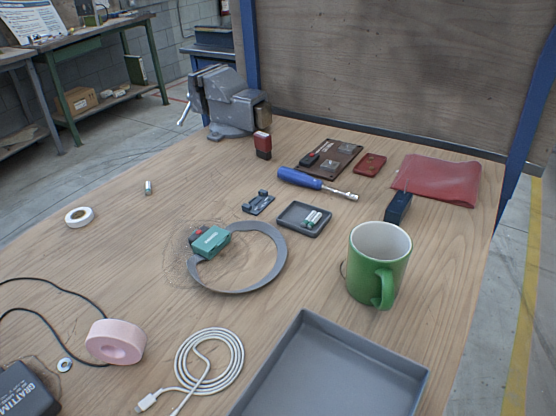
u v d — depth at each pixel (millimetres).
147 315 484
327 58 893
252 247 581
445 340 429
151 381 407
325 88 943
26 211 2252
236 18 973
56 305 502
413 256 547
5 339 451
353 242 475
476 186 668
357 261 436
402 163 764
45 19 2687
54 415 365
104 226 647
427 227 599
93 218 668
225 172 781
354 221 621
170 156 853
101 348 402
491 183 693
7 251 602
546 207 2005
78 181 2515
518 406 1129
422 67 779
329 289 503
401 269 431
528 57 638
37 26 2640
